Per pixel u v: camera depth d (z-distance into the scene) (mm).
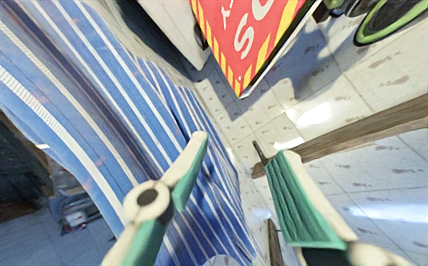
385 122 303
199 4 315
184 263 141
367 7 232
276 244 430
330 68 419
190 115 324
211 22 304
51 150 112
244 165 656
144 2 304
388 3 218
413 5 209
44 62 134
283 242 546
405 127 262
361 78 400
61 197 999
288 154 73
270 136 548
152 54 433
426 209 424
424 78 370
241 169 603
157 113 212
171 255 131
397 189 431
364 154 432
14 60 118
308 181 59
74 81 152
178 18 349
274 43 220
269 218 533
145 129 212
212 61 599
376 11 224
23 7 187
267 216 561
